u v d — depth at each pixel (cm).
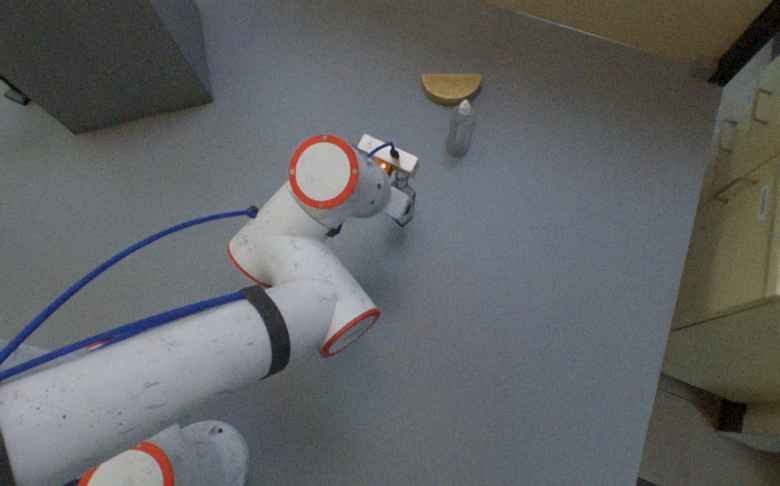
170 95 92.7
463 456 69.6
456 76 95.9
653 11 93.4
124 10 73.9
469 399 72.9
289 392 73.7
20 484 23.7
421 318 78.3
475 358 75.5
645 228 84.5
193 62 90.0
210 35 105.7
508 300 79.3
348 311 42.6
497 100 97.0
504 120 94.8
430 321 78.1
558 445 70.0
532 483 68.0
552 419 71.5
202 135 94.4
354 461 69.5
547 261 82.2
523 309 78.7
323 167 43.9
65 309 79.8
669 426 141.2
